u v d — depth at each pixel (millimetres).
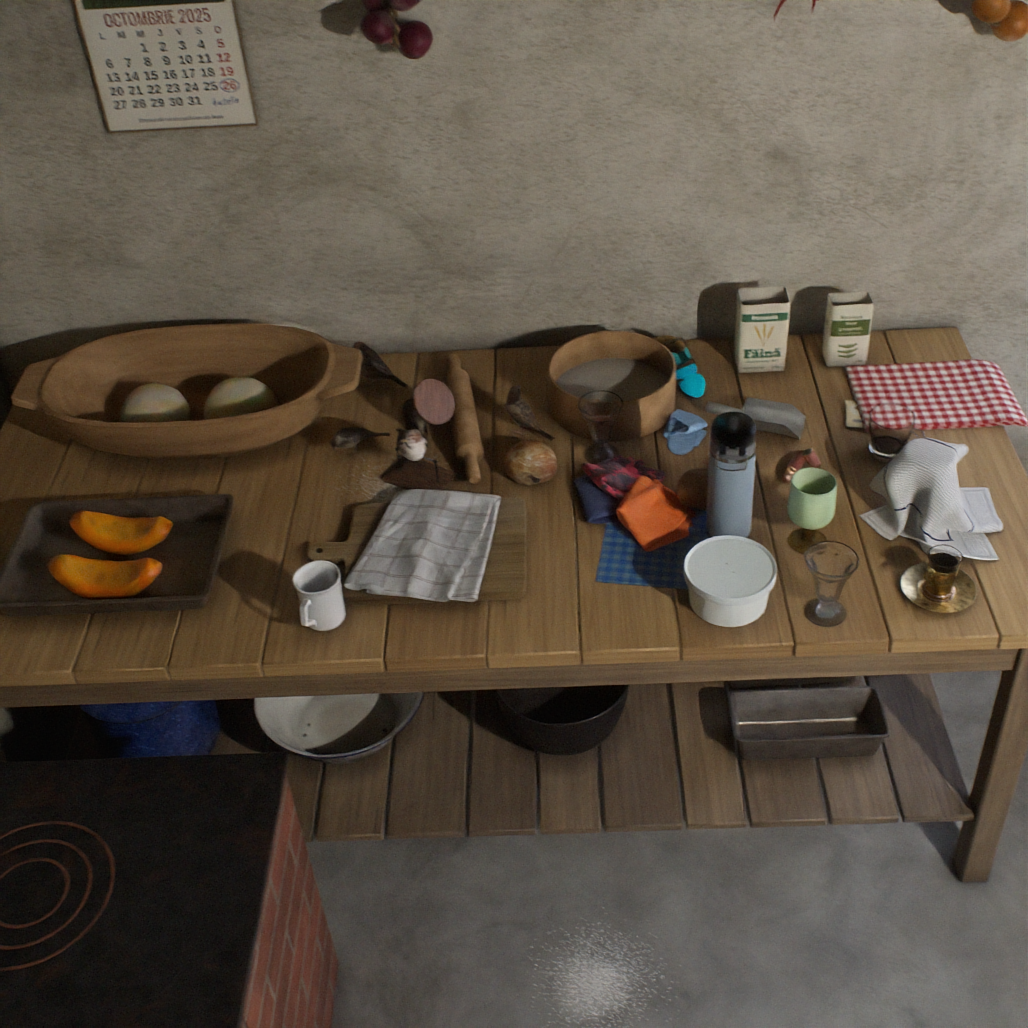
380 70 2515
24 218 2719
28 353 2935
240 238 2748
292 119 2579
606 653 2183
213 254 2773
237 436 2545
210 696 2336
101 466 2649
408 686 2318
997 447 2533
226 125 2575
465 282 2816
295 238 2748
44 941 1953
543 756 2720
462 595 2268
